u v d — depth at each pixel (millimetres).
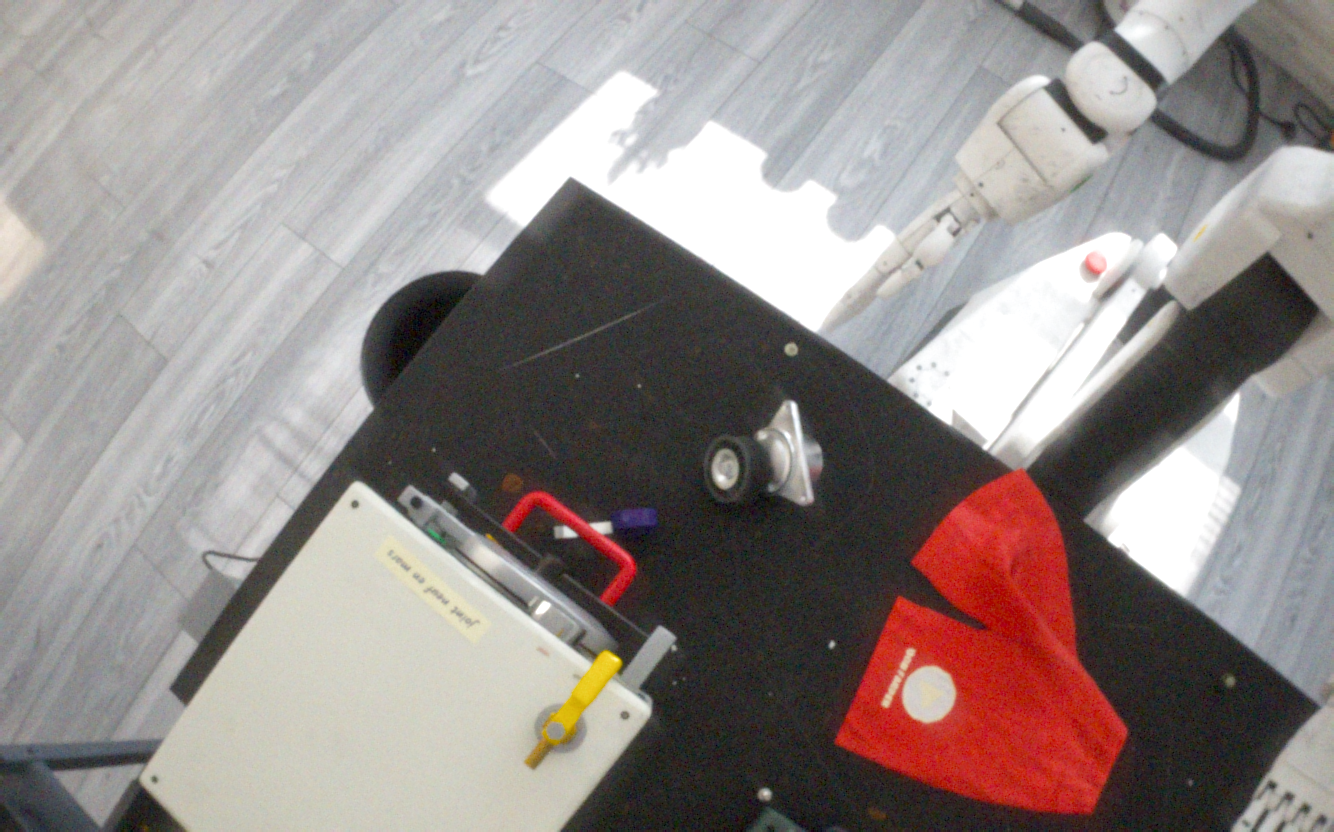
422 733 552
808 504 780
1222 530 1579
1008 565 805
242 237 1739
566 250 916
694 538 836
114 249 1736
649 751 781
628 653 806
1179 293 897
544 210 929
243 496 1588
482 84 1840
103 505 1576
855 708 790
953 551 831
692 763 778
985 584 808
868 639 810
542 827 536
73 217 1761
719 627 813
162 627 1513
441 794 541
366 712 555
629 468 854
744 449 797
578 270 910
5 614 1504
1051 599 817
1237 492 1601
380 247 1730
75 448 1608
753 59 1862
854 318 1694
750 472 795
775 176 1778
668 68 1852
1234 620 1526
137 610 1520
